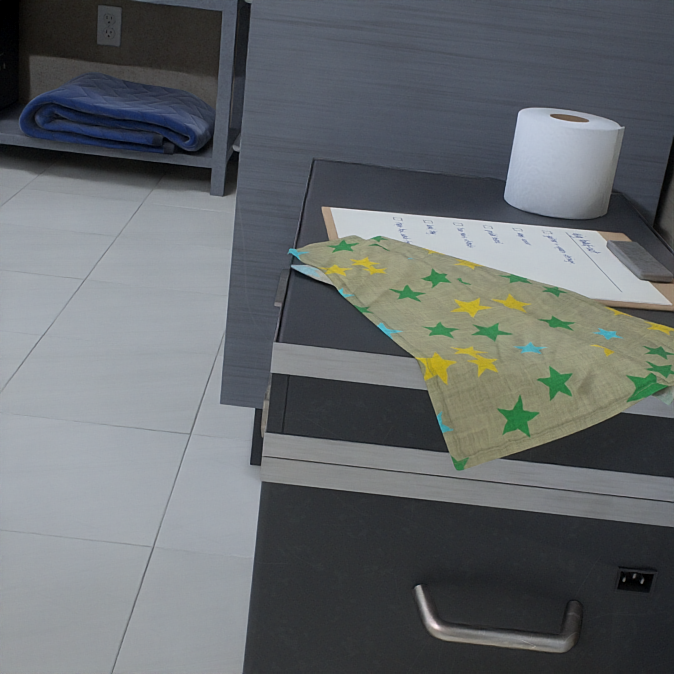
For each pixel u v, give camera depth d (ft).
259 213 4.603
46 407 5.362
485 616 2.748
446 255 3.208
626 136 4.445
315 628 2.774
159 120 9.097
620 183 4.518
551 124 3.755
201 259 7.766
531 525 2.645
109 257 7.577
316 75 4.383
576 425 2.468
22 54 10.402
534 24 4.289
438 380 2.472
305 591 2.733
